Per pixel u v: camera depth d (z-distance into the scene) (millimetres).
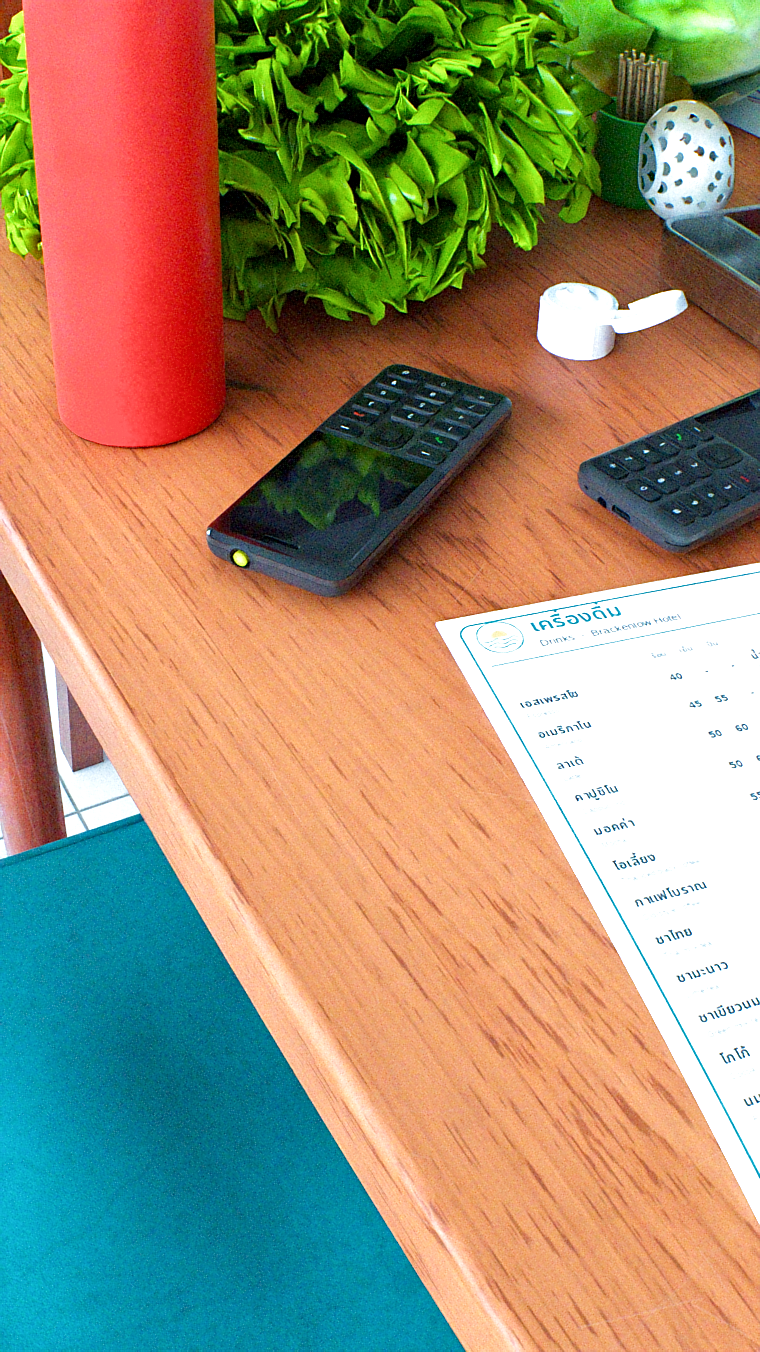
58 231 423
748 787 354
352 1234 591
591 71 679
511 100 495
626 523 429
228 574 421
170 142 400
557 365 505
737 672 385
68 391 464
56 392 497
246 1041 661
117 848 748
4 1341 556
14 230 536
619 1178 280
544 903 332
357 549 407
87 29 371
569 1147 286
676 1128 288
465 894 335
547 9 533
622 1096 294
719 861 337
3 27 914
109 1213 601
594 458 439
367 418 455
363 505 422
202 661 394
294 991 318
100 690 390
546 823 350
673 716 373
